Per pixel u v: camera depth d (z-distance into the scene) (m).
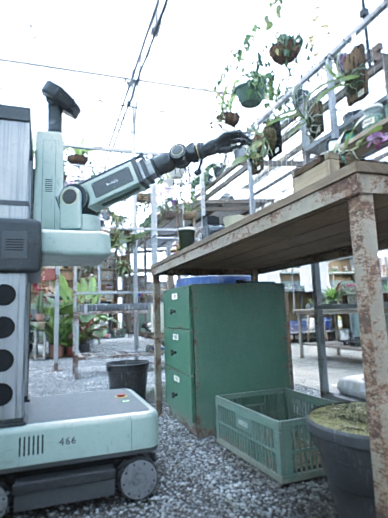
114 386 2.577
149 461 1.306
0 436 1.157
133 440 1.273
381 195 0.992
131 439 1.272
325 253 1.999
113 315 11.740
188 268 2.518
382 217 1.241
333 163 1.107
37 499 1.168
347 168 0.835
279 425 1.361
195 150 1.489
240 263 2.345
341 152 1.184
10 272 1.247
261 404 1.884
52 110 1.745
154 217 4.986
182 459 1.623
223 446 1.753
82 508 1.241
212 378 1.951
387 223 1.335
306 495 1.278
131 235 4.366
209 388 1.939
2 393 1.199
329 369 3.808
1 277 1.245
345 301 2.070
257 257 2.102
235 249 1.797
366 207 0.816
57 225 1.657
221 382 1.962
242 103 3.775
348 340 4.275
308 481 1.380
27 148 1.338
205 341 1.968
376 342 0.774
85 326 5.926
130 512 1.206
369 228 0.810
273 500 1.252
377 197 1.009
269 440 1.421
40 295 5.618
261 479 1.405
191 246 1.765
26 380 1.539
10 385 1.208
